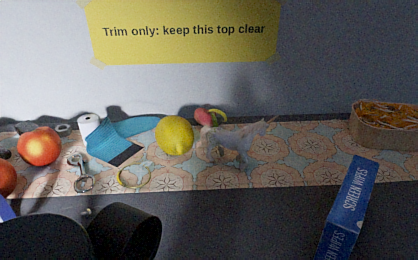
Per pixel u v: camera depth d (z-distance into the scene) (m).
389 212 0.457
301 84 0.736
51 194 0.489
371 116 0.601
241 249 0.403
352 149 0.596
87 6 0.601
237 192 0.496
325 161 0.564
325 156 0.577
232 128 0.665
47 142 0.519
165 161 0.565
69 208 0.465
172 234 0.424
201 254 0.396
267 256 0.393
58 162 0.562
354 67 0.720
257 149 0.597
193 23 0.634
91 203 0.474
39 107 0.722
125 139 0.621
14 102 0.711
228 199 0.482
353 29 0.668
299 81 0.731
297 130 0.657
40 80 0.685
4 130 0.660
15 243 0.090
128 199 0.482
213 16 0.629
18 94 0.700
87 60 0.667
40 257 0.086
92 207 0.467
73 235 0.093
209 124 0.652
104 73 0.686
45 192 0.493
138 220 0.126
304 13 0.642
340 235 0.326
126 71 0.687
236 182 0.515
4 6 0.594
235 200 0.480
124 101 0.729
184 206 0.470
